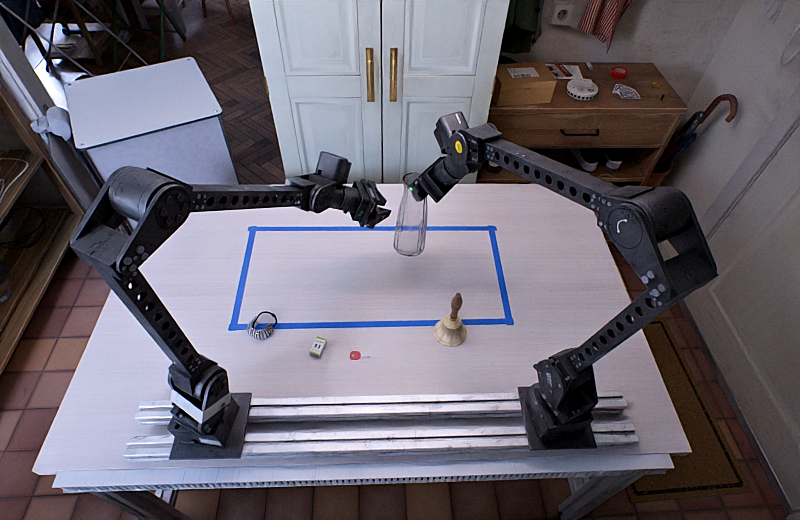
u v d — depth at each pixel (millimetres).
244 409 989
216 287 1243
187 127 1579
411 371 1107
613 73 1831
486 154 869
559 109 1688
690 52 1923
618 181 1992
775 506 1664
